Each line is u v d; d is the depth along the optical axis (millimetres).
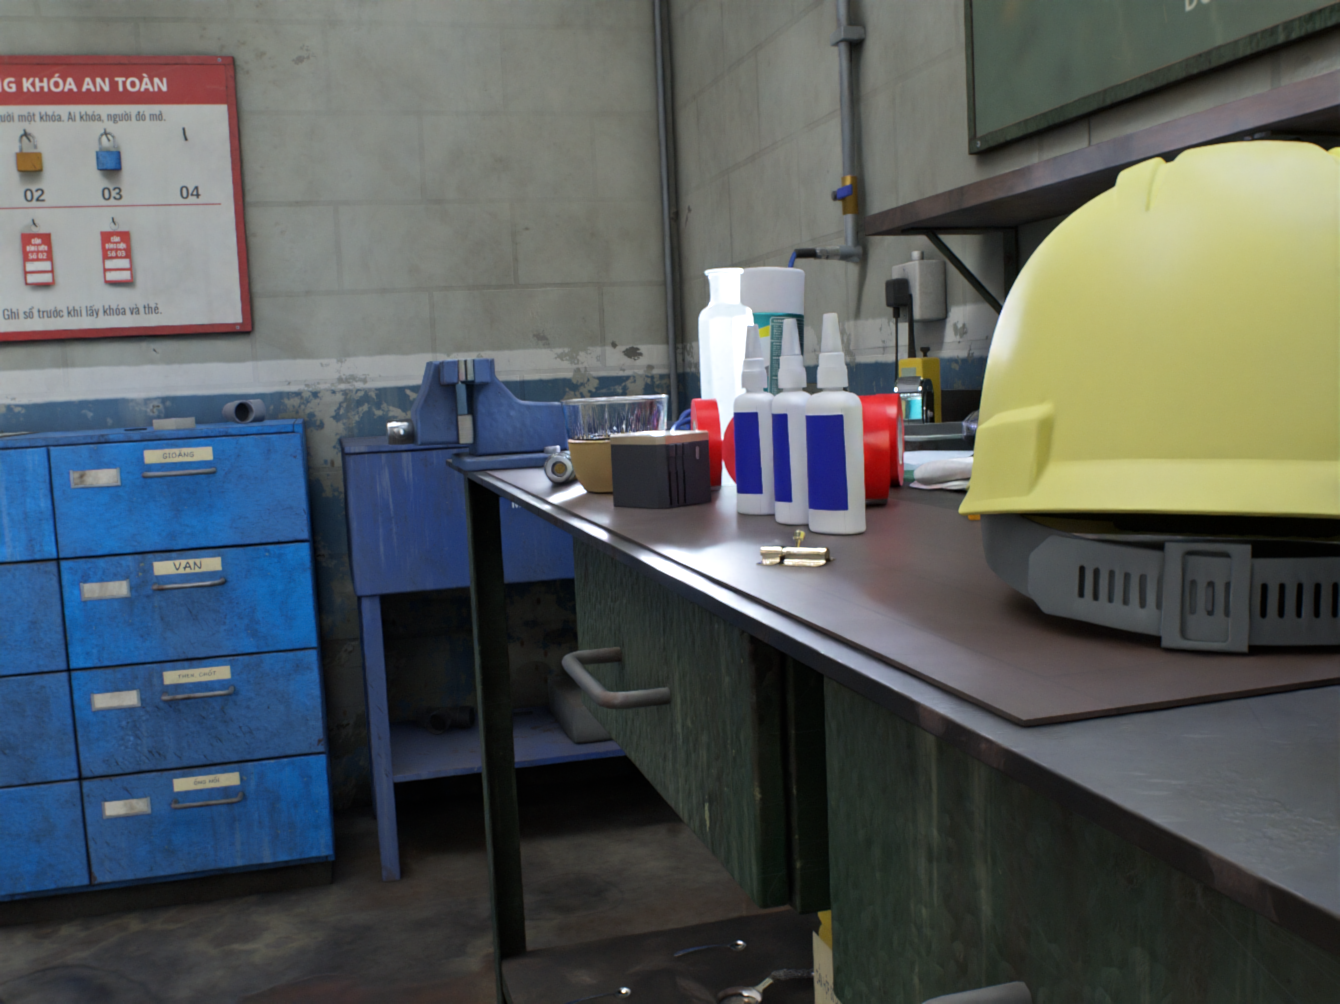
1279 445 387
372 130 2863
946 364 1813
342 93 2839
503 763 1712
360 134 2857
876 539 690
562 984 1640
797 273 1148
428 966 2147
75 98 2684
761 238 2511
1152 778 286
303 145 2828
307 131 2827
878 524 756
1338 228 402
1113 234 441
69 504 2294
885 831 445
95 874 2360
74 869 2349
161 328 2767
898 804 433
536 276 2989
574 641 3088
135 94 2714
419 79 2880
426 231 2914
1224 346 398
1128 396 412
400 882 2522
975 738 331
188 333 2789
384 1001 2027
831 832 495
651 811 2877
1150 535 657
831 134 2144
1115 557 412
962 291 1753
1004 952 368
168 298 2768
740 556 650
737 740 604
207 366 2815
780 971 1603
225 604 2381
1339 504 374
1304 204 410
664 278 3069
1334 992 242
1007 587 525
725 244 2729
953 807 394
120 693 2344
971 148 1666
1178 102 1288
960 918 394
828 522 717
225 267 2794
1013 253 1607
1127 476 406
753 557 644
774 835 589
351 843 2753
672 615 703
